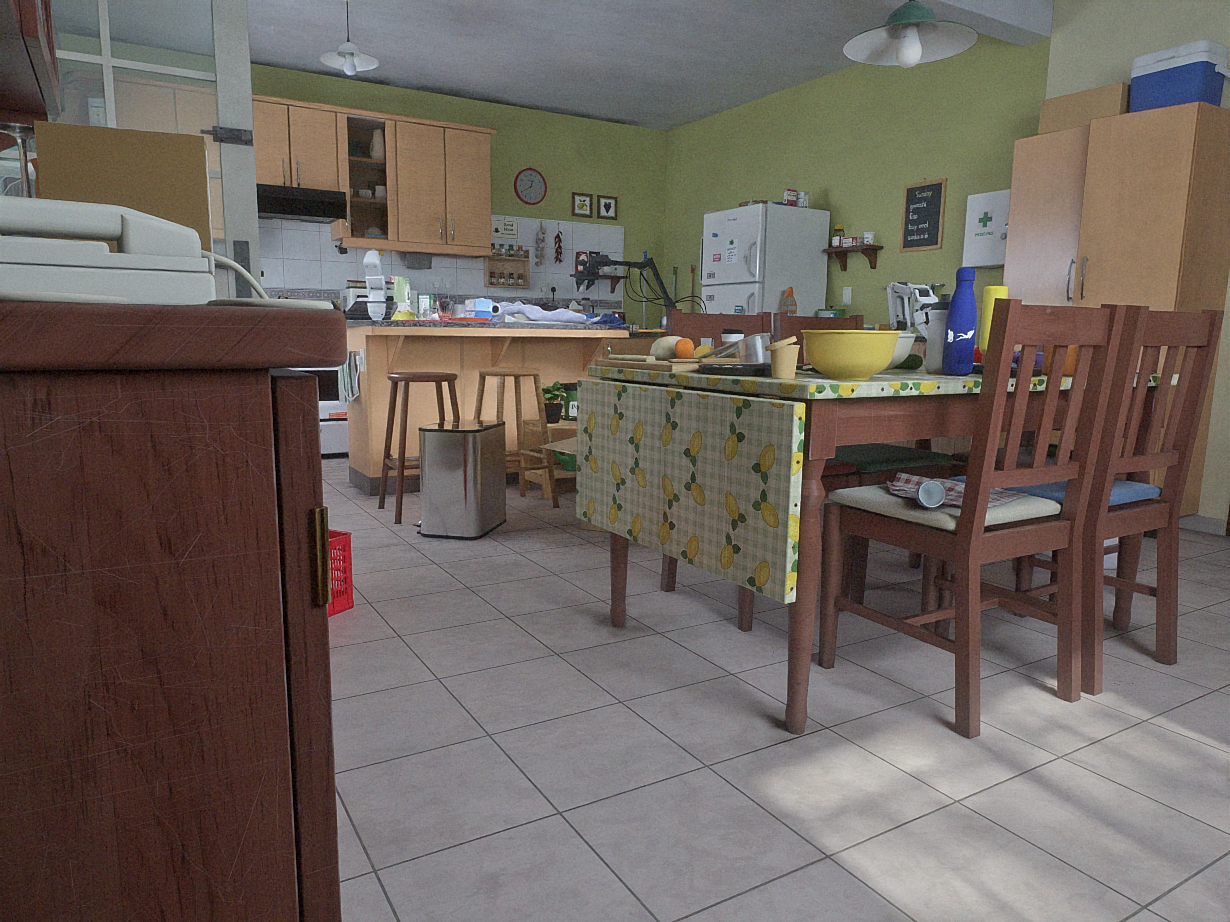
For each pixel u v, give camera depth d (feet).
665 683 6.642
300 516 1.330
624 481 6.974
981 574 9.833
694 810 4.872
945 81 15.428
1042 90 13.847
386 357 13.777
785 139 19.164
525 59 17.238
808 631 5.671
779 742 5.701
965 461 8.948
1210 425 12.042
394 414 12.714
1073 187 12.158
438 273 20.421
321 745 1.402
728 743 5.678
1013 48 14.233
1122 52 12.718
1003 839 4.625
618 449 7.022
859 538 8.421
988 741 5.752
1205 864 4.422
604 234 22.619
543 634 7.686
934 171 15.772
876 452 9.018
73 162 2.832
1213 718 6.144
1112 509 7.475
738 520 5.694
